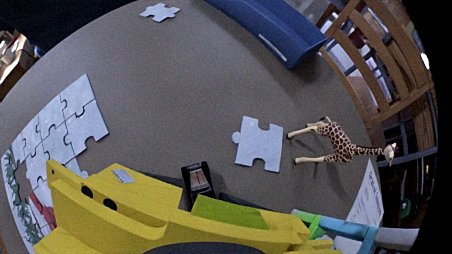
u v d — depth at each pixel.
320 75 0.185
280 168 0.150
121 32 0.207
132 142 0.160
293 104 0.170
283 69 0.184
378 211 0.109
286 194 0.142
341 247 0.109
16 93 0.189
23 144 0.157
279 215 0.072
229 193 0.145
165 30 0.203
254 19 0.175
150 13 0.215
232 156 0.155
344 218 0.124
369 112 0.422
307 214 0.109
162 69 0.183
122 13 0.224
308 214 0.107
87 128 0.162
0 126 0.171
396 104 0.142
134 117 0.167
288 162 0.151
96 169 0.152
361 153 0.071
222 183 0.148
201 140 0.160
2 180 0.142
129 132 0.163
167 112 0.168
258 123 0.164
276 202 0.141
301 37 0.204
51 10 0.306
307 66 0.188
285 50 0.166
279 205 0.139
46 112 0.169
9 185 0.138
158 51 0.191
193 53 0.189
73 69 0.190
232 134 0.161
